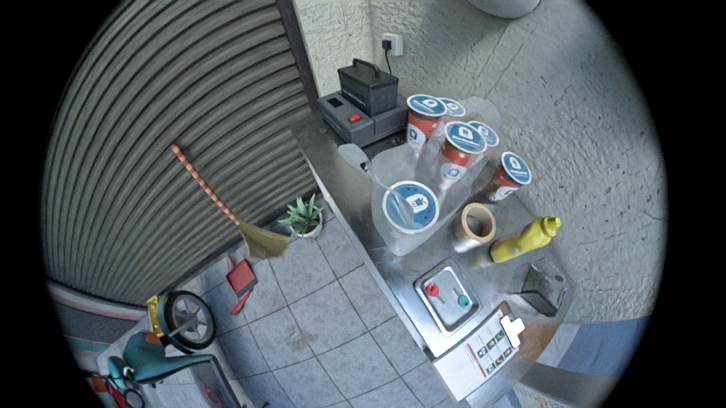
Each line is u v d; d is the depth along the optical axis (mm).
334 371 840
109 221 349
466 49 278
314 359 885
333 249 1192
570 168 197
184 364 419
